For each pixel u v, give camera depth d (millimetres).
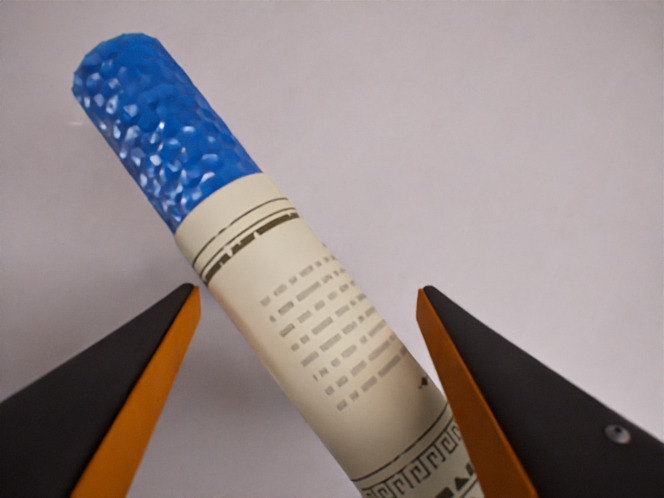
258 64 251
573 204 243
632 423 77
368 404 105
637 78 263
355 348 108
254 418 210
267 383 213
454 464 104
